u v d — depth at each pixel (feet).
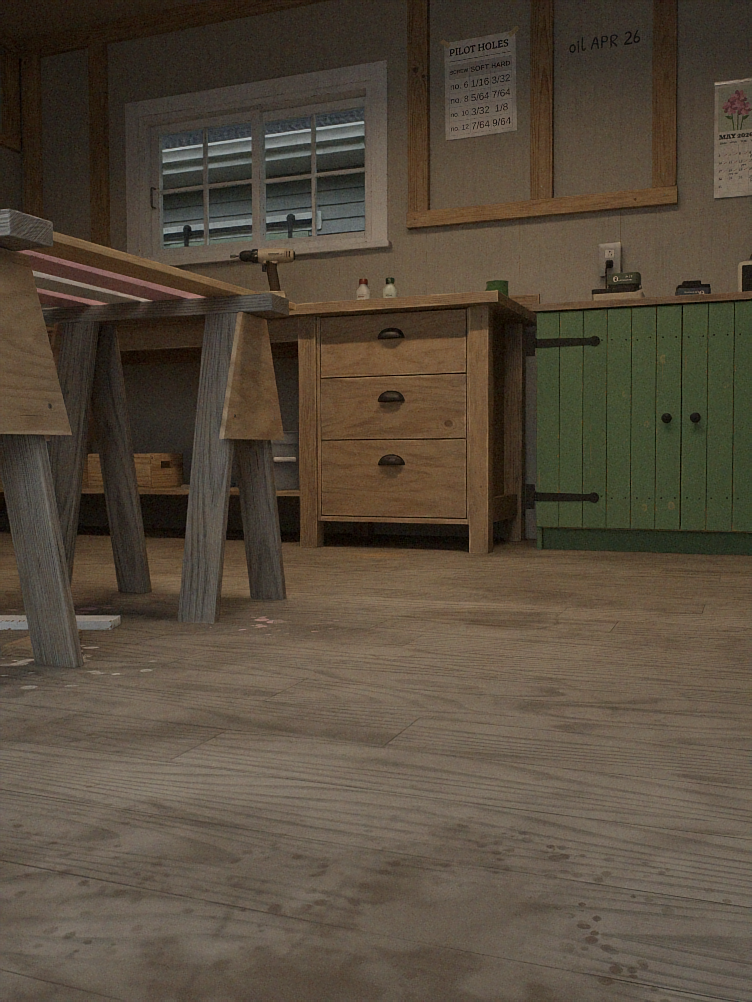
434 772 3.482
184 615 6.633
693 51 11.826
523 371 12.531
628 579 8.711
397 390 11.351
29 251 5.456
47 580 5.133
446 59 12.975
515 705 4.398
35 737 3.930
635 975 2.118
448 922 2.366
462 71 12.904
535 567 9.655
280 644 5.830
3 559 10.615
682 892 2.518
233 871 2.661
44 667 5.223
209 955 2.213
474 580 8.700
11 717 4.230
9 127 15.250
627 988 2.067
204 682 4.869
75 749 3.769
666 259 12.065
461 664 5.256
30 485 5.013
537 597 7.663
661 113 11.883
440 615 6.841
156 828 2.970
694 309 10.567
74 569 9.667
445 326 11.096
